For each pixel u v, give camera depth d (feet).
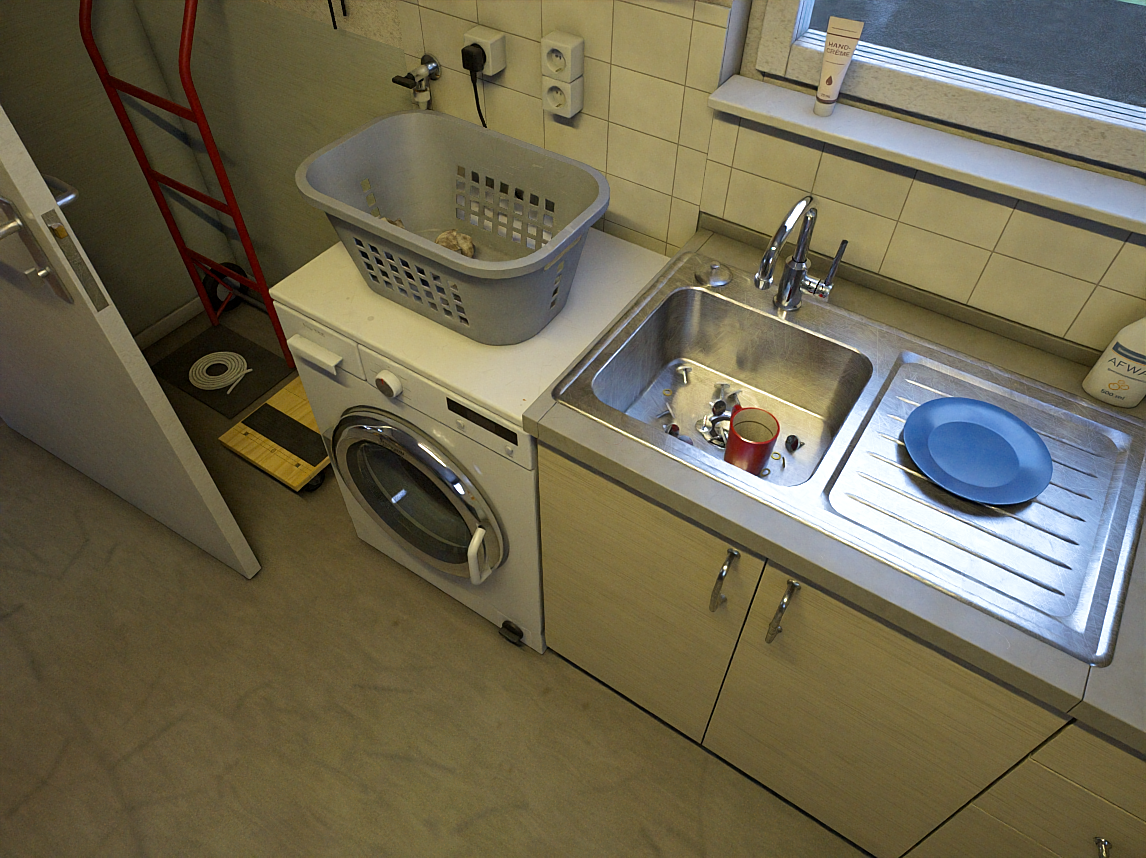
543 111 5.118
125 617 6.383
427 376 4.359
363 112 6.159
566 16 4.589
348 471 5.587
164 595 6.515
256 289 7.570
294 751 5.691
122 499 7.156
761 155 4.446
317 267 4.934
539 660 6.158
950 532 3.472
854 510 3.546
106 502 7.133
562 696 5.969
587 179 4.375
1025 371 4.131
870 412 3.930
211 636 6.276
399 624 6.352
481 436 4.433
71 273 4.214
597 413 3.891
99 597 6.501
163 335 8.582
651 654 4.954
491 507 5.035
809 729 4.417
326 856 5.247
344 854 5.255
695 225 5.008
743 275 4.638
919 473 3.679
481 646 6.231
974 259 4.144
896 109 4.158
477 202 5.434
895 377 4.113
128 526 6.963
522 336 4.435
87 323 4.556
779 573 3.644
